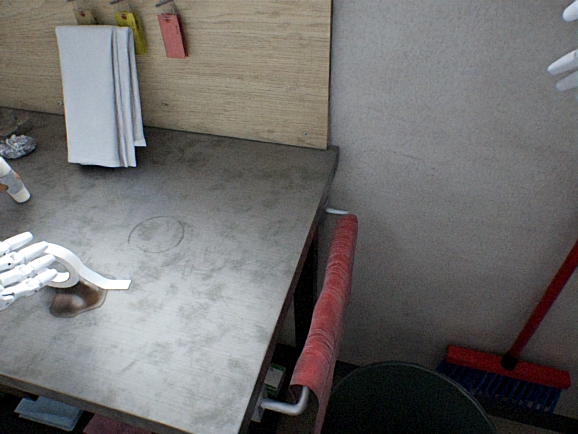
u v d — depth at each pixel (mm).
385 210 904
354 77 728
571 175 735
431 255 953
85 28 730
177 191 750
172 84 817
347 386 924
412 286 1039
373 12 651
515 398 1161
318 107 761
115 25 729
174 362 521
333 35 691
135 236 676
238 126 839
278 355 1307
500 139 728
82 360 528
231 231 674
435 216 877
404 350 1231
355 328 1227
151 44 772
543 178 754
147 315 570
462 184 809
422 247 945
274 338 554
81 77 752
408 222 908
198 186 757
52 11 785
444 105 717
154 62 796
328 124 788
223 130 856
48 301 594
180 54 739
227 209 711
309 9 653
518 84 661
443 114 727
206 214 705
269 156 811
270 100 780
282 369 1227
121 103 763
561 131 690
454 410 918
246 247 649
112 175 791
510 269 915
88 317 572
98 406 494
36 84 917
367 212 922
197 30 729
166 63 790
